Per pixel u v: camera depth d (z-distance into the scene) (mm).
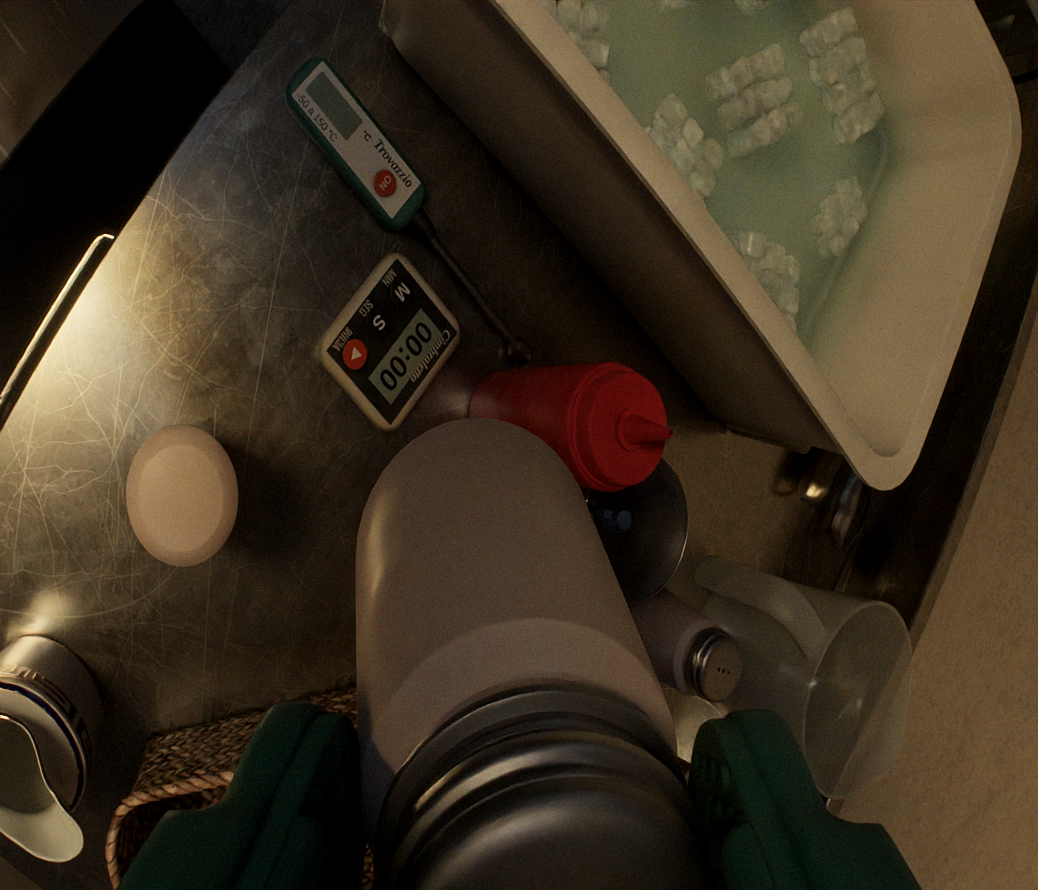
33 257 1058
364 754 89
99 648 403
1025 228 637
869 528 631
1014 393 596
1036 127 688
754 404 482
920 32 479
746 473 582
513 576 98
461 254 480
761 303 367
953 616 540
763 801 69
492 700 77
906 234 513
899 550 588
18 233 1044
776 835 64
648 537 464
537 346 504
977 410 588
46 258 1067
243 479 434
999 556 529
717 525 573
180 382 416
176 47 1127
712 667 444
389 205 442
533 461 143
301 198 437
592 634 90
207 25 1156
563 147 400
